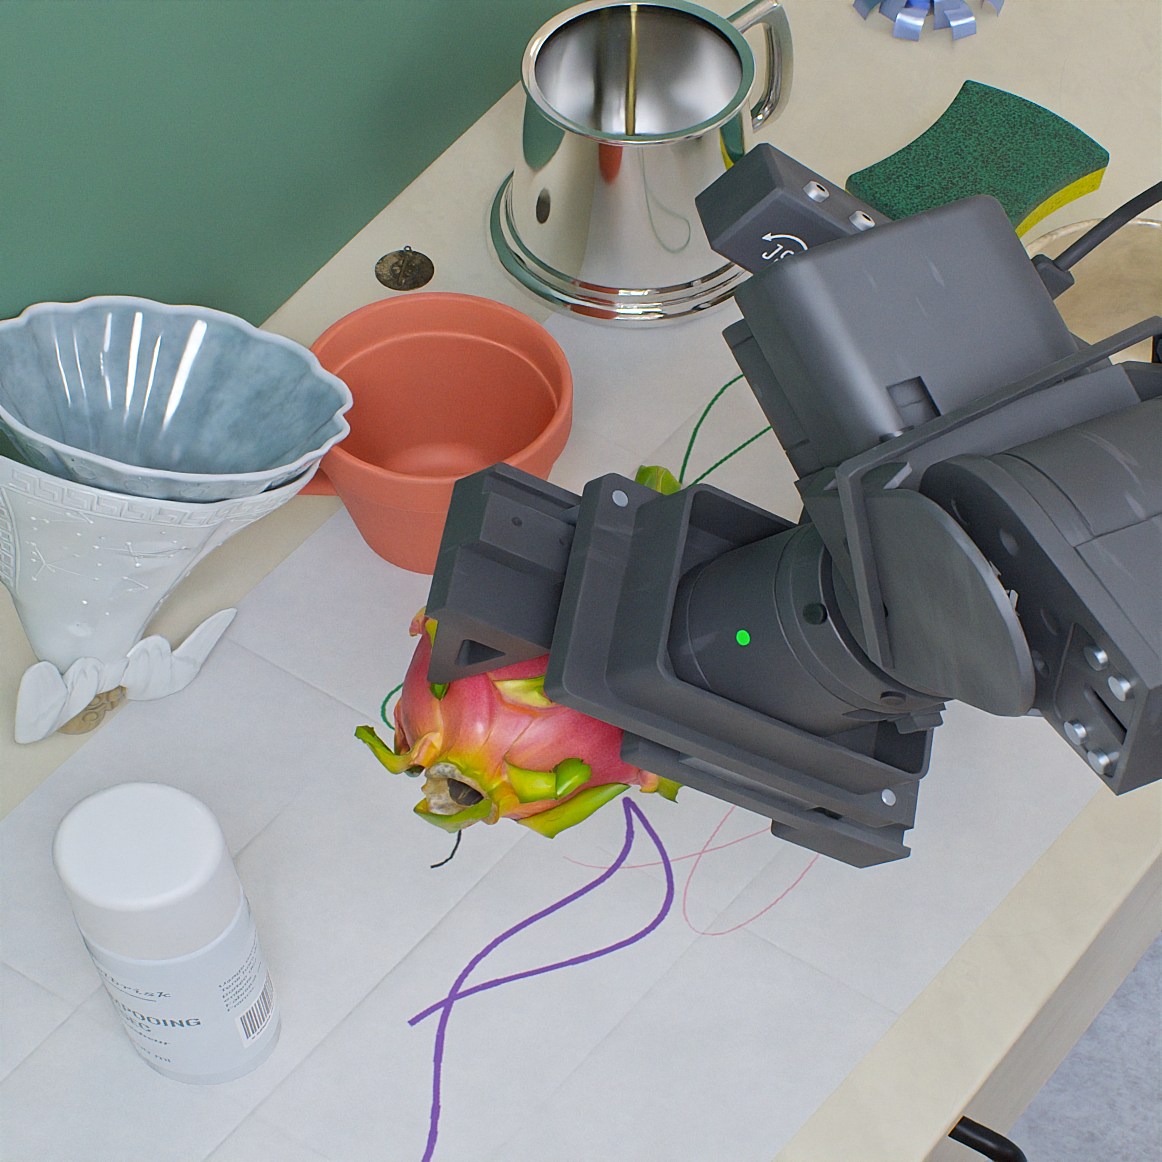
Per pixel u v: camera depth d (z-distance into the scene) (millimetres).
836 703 701
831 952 1068
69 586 1033
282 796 1099
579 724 767
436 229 1236
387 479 1047
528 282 1212
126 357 1055
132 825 877
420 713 777
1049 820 1096
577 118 1225
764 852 1088
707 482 1172
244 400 1056
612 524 726
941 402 640
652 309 1203
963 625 585
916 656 621
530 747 764
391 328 1100
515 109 1270
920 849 1089
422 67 1182
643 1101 1038
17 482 978
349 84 1136
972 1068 1046
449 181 1250
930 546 581
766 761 731
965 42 1292
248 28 1041
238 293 1169
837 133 1265
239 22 1033
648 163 1127
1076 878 1084
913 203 1211
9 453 1088
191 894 868
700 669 717
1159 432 580
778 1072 1044
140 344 1056
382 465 1161
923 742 741
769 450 1180
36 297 1033
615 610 717
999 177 1219
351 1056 1046
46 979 1060
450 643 740
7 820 1093
